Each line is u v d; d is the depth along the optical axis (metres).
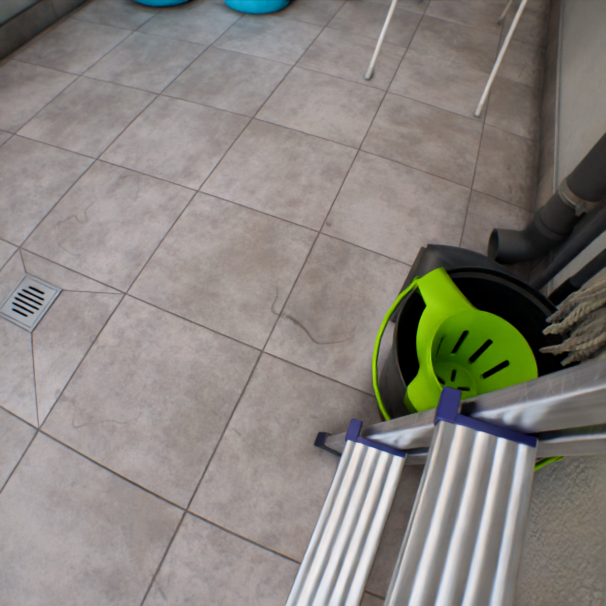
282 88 1.247
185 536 0.659
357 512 0.486
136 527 0.662
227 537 0.662
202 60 1.320
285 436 0.747
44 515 0.662
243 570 0.638
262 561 0.645
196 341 0.831
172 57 1.329
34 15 1.364
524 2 1.096
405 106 1.228
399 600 0.261
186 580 0.627
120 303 0.866
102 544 0.646
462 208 1.028
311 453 0.734
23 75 1.277
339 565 0.457
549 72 1.312
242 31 1.425
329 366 0.815
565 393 0.228
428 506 0.291
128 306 0.863
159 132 1.131
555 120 1.105
